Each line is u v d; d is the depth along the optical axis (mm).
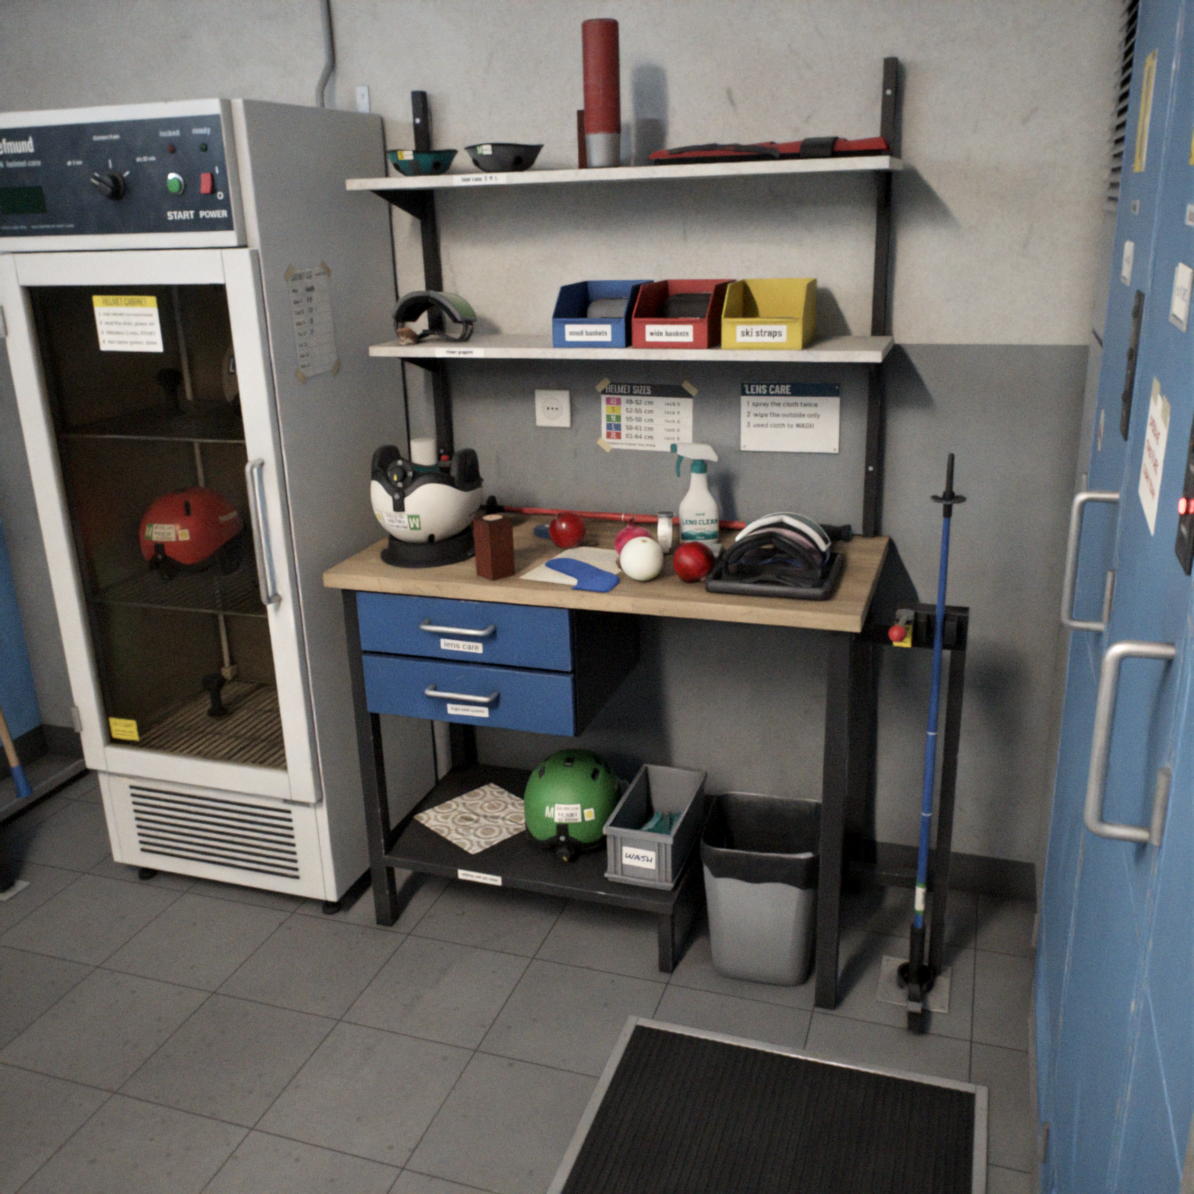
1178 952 773
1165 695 905
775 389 2454
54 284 2298
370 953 2528
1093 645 1475
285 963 2504
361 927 2620
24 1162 1997
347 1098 2117
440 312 2625
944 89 2180
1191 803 770
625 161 2414
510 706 2304
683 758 2813
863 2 2178
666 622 2714
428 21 2457
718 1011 2311
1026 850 2599
